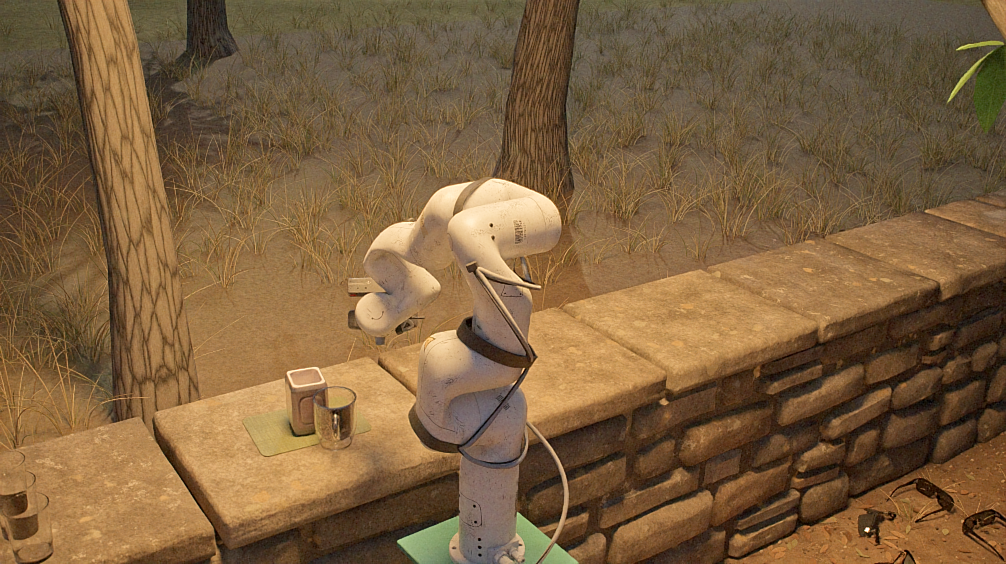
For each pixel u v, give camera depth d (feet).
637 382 7.476
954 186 19.110
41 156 20.012
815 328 8.540
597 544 7.968
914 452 10.580
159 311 10.133
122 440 6.521
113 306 10.185
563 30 18.329
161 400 10.608
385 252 5.567
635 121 24.082
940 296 9.621
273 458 6.373
